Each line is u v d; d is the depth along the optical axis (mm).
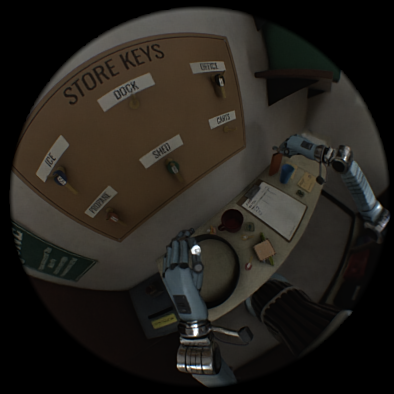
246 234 393
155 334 266
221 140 260
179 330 91
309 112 583
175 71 105
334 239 611
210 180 357
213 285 310
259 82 204
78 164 105
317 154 185
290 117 447
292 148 259
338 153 119
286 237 316
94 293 273
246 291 260
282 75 119
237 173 429
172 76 110
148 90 110
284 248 299
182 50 77
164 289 459
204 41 71
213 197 425
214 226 466
